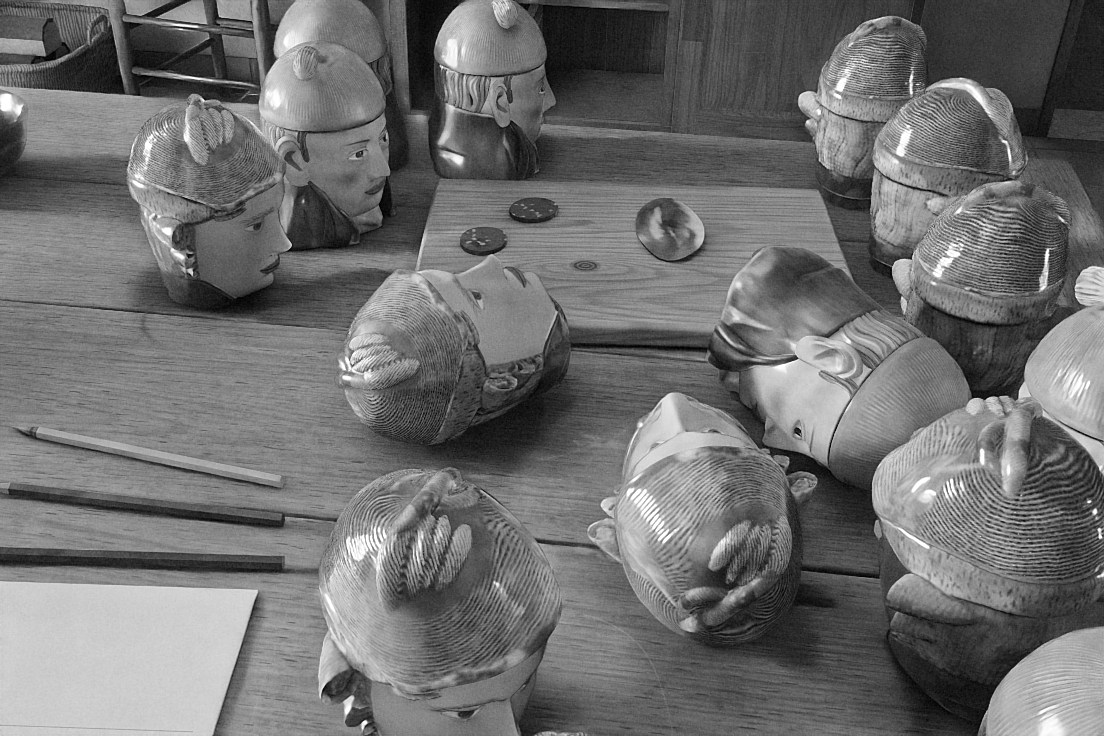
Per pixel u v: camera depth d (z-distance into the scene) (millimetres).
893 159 787
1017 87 2906
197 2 3063
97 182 948
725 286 792
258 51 2568
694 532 495
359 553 425
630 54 2960
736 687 535
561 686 533
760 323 632
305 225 850
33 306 790
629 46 2949
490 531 429
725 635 511
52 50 2887
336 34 905
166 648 546
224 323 777
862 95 868
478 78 906
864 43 872
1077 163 2838
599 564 598
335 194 842
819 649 554
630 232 853
